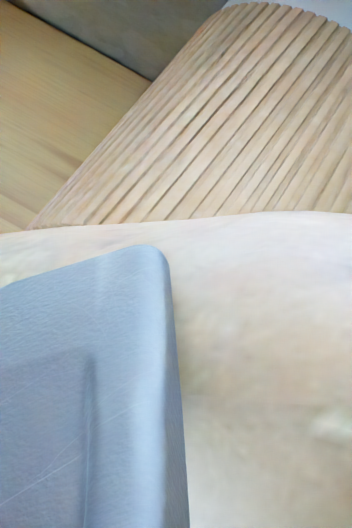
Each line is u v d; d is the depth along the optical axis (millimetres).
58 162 443
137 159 332
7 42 456
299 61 348
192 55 363
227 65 351
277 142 332
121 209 319
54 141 445
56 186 439
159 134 337
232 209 318
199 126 334
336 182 335
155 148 334
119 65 462
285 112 337
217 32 364
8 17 460
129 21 437
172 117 340
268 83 342
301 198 327
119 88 458
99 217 320
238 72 347
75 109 452
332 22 357
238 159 328
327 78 347
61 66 457
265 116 336
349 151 341
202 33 371
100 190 330
